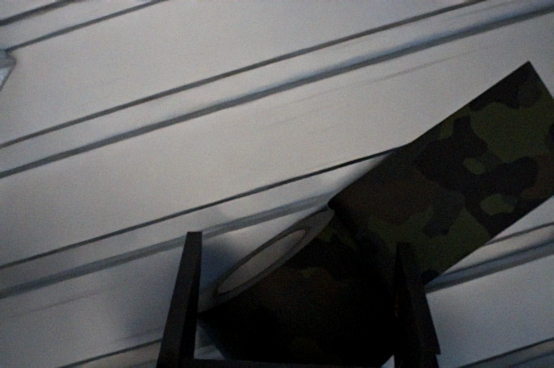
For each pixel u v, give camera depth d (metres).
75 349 0.382
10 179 0.374
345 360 0.329
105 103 0.371
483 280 0.379
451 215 0.375
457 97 0.371
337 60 0.381
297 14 0.367
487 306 0.380
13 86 0.370
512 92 0.370
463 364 0.383
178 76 0.370
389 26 0.368
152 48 0.369
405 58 0.369
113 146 0.373
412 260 0.333
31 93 0.370
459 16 0.379
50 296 0.380
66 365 0.383
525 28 0.367
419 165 0.373
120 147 0.373
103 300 0.380
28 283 0.386
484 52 0.369
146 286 0.379
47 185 0.375
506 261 0.382
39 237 0.377
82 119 0.372
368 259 0.373
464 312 0.380
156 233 0.389
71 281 0.379
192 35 0.368
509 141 0.372
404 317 0.318
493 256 0.390
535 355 0.395
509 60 0.369
